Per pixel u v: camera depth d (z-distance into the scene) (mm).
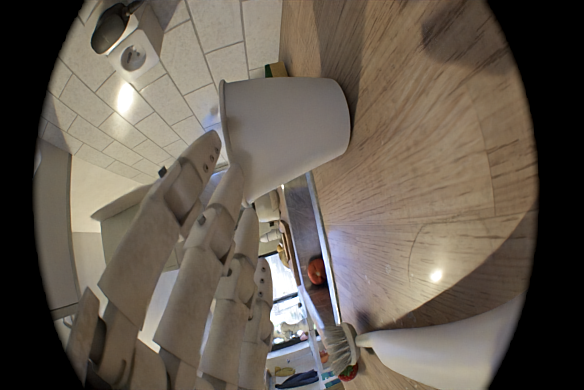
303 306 2384
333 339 165
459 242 51
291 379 2583
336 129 129
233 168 88
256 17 219
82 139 195
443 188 59
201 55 247
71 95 98
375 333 119
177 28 175
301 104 118
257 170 119
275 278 9521
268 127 112
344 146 142
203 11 173
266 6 204
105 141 266
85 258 641
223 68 298
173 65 233
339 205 197
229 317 56
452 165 51
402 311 100
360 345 150
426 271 75
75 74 82
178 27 175
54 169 116
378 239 127
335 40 118
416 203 80
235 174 85
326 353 2790
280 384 2586
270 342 73
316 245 741
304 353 3056
